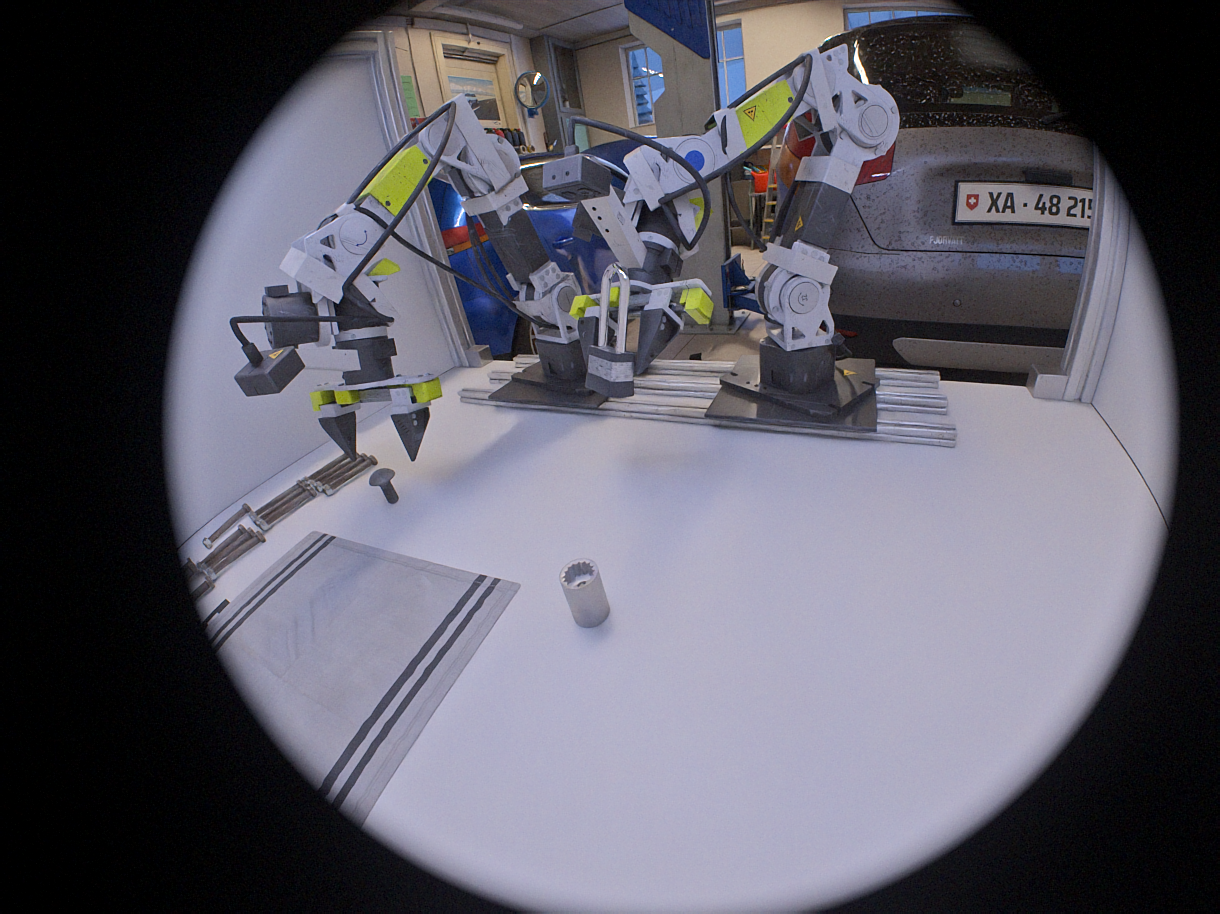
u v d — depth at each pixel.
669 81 2.707
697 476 0.494
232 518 0.499
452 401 0.766
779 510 0.430
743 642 0.314
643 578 0.377
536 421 0.659
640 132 6.813
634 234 0.429
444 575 0.402
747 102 0.409
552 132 6.462
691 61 2.600
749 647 0.310
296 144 0.568
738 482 0.476
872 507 0.418
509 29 5.282
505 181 0.527
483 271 0.606
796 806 0.218
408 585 0.394
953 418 0.533
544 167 0.354
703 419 0.589
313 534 0.474
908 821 0.200
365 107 0.662
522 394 0.687
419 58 4.308
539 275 0.604
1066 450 0.448
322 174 0.621
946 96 1.934
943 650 0.284
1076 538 0.343
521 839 0.214
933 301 1.312
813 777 0.230
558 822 0.222
